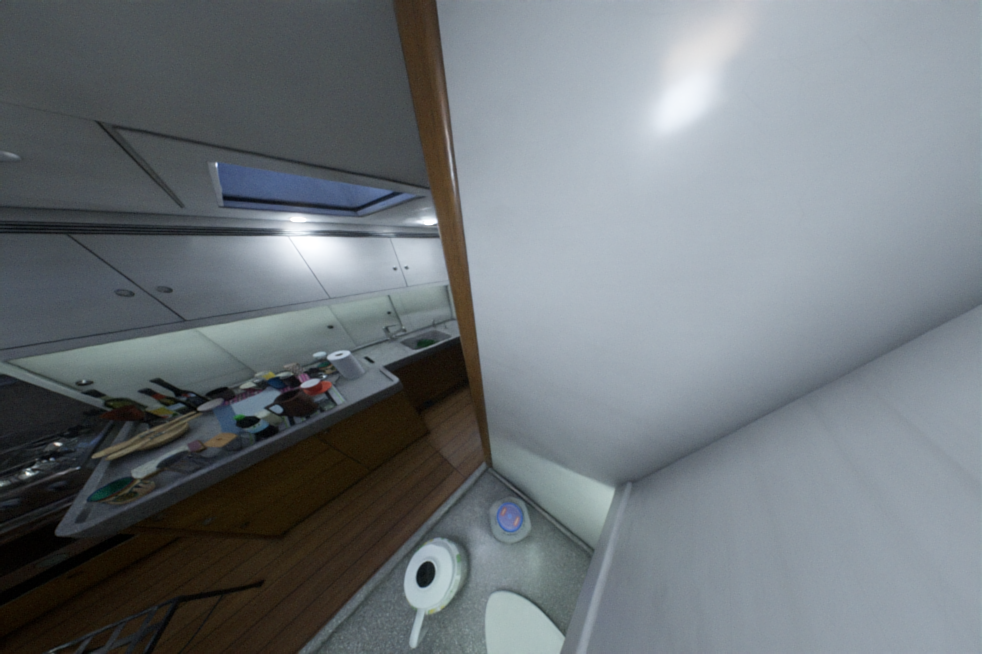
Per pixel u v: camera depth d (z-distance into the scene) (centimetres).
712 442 15.3
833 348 9.1
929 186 6.2
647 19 7.4
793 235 8.1
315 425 95.5
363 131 29.2
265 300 104.6
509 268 17.6
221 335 110.7
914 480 5.6
